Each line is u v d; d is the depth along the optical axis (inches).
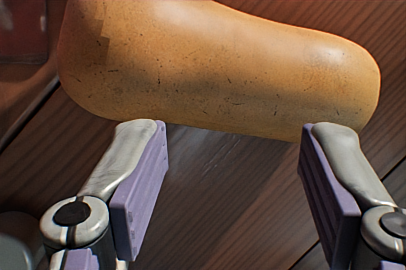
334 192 2.78
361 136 7.64
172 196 7.53
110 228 2.65
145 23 4.59
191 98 5.15
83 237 2.37
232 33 5.07
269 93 5.25
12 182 7.12
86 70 4.67
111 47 4.53
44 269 7.63
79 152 7.11
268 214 7.85
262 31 5.28
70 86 5.01
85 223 2.44
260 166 7.57
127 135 3.52
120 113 5.17
